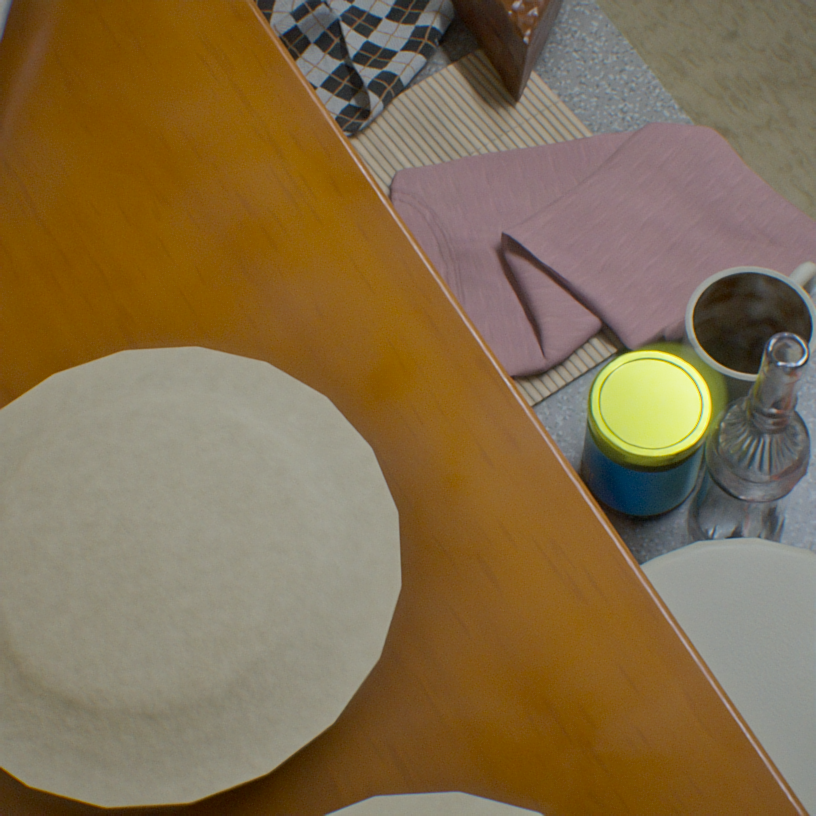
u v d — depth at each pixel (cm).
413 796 36.5
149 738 36.9
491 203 119.7
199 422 39.8
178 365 41.5
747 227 118.1
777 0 243.6
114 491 38.9
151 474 39.1
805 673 68.3
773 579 70.2
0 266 45.4
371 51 126.4
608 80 125.4
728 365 113.3
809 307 105.0
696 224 118.3
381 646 38.0
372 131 123.5
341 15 127.8
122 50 48.6
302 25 124.6
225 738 37.1
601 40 127.1
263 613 37.6
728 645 68.9
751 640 69.0
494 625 40.2
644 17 243.1
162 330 44.3
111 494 38.9
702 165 119.4
